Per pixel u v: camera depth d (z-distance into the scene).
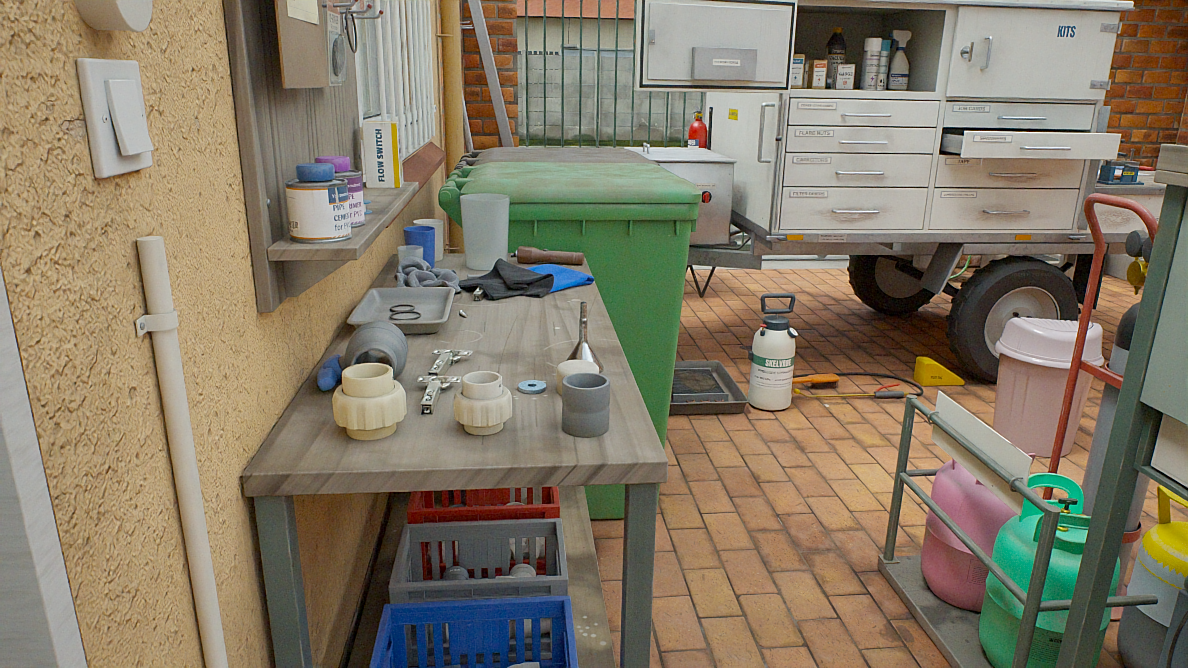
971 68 3.109
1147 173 3.902
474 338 1.375
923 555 2.059
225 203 0.868
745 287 5.276
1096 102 3.225
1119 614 2.016
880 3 3.019
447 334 1.394
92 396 0.588
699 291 4.972
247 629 0.915
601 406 0.994
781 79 2.997
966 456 1.818
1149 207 3.386
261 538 0.929
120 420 0.630
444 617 1.287
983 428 1.750
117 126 0.604
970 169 3.253
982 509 1.884
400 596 1.332
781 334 3.192
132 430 0.649
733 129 3.779
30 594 0.520
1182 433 1.273
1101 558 1.418
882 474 2.757
